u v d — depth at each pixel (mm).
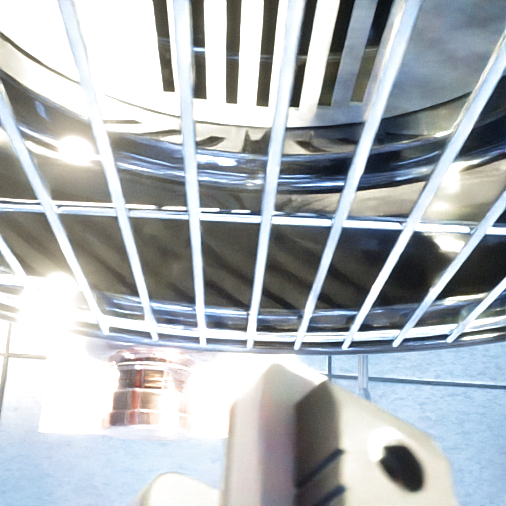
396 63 149
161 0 318
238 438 90
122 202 210
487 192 314
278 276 338
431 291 266
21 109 303
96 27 279
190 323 336
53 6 269
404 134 322
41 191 205
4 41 286
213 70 300
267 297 336
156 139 326
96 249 323
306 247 340
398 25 139
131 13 271
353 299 331
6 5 270
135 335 333
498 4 260
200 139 332
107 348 428
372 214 337
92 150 328
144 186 337
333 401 86
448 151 179
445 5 262
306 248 340
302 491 83
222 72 301
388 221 224
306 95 313
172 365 433
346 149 330
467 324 295
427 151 322
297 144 335
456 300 314
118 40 285
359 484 79
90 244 322
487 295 269
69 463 808
